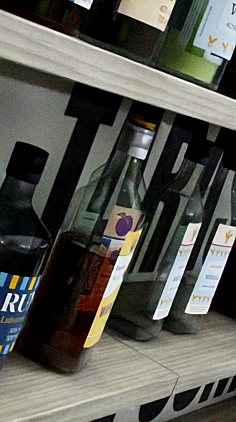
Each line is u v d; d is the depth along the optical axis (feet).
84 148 3.760
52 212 3.759
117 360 3.366
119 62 2.227
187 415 6.152
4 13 1.811
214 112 2.781
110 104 3.786
